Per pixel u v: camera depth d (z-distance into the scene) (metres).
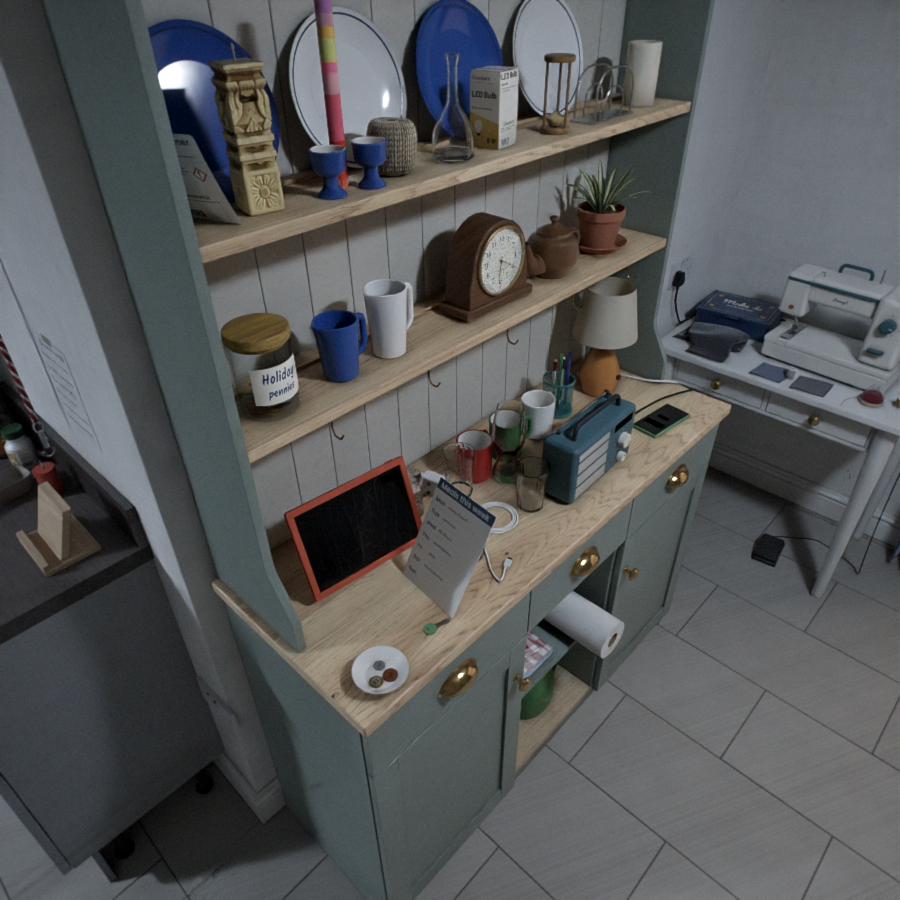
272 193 0.896
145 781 1.634
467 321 1.315
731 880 1.673
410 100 1.175
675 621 2.314
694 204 2.207
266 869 1.711
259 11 0.932
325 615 1.237
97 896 1.670
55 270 0.987
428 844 1.523
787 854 1.719
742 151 2.308
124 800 1.608
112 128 0.781
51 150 0.851
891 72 1.981
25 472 1.496
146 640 1.461
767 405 2.200
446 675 1.224
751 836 1.754
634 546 1.737
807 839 1.746
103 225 0.931
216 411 0.942
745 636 2.259
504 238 1.283
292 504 1.364
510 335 1.682
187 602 1.345
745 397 2.241
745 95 2.158
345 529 1.256
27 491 1.490
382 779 1.205
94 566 1.308
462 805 1.582
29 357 1.364
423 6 1.118
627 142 1.629
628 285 1.710
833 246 2.286
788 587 2.427
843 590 2.411
